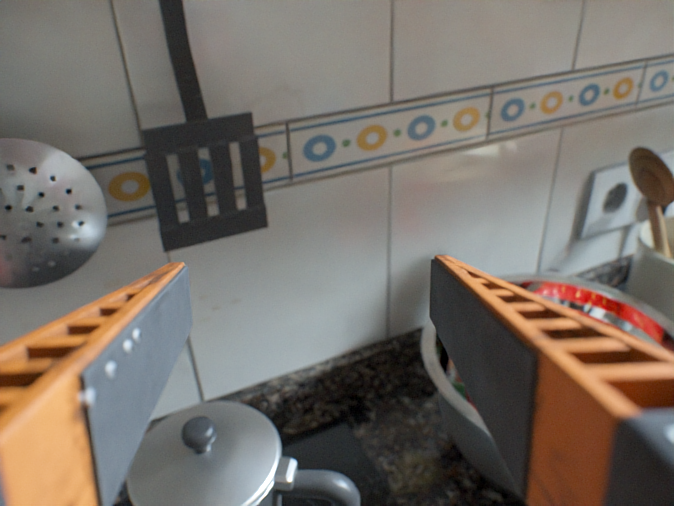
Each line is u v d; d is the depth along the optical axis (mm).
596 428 68
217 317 488
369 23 424
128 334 101
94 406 84
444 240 565
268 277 492
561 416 78
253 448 335
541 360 84
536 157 567
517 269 637
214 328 492
